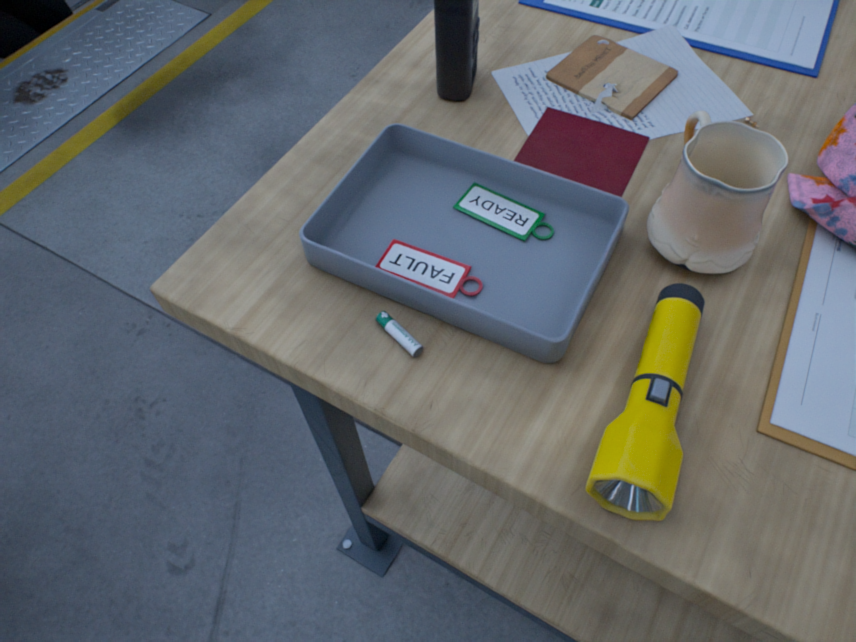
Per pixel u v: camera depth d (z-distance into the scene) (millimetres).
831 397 455
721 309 503
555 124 622
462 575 950
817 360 472
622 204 522
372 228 552
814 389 459
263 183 588
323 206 525
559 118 627
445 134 619
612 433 407
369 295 517
